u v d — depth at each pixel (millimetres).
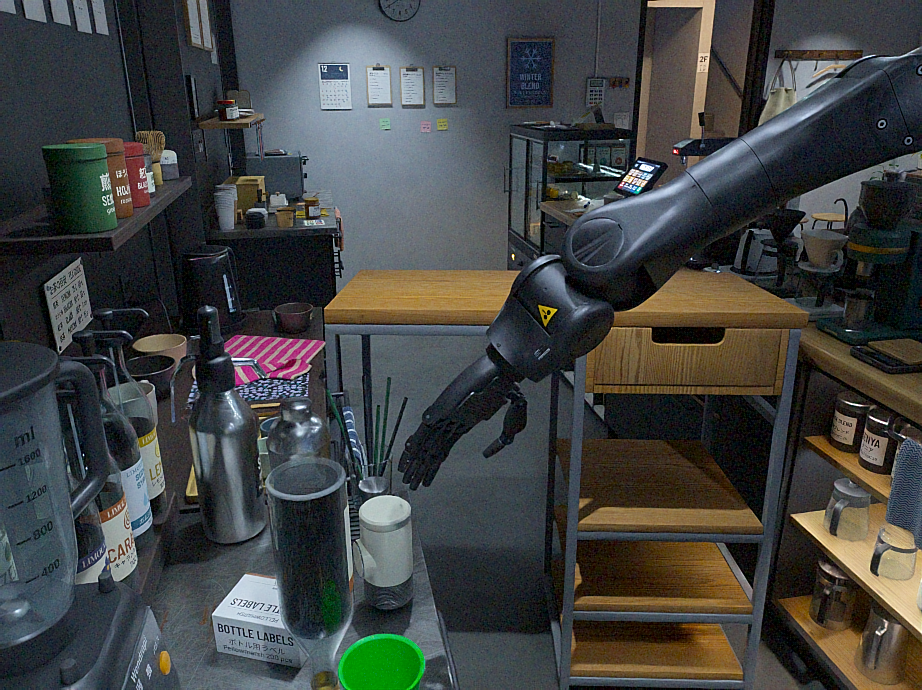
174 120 2787
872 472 1658
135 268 1878
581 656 1832
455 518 2592
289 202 3740
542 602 2172
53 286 1277
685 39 7052
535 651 1986
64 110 1430
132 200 1218
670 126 7474
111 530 840
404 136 5094
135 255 1887
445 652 854
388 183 5183
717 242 2374
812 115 666
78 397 645
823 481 1887
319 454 974
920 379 1486
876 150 665
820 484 1889
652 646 1869
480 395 771
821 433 1832
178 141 2815
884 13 5451
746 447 2030
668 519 1690
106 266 1631
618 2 5061
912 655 1803
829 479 1889
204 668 833
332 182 5107
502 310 772
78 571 745
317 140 4993
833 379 1683
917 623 1519
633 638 1899
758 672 1909
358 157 5083
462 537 2484
